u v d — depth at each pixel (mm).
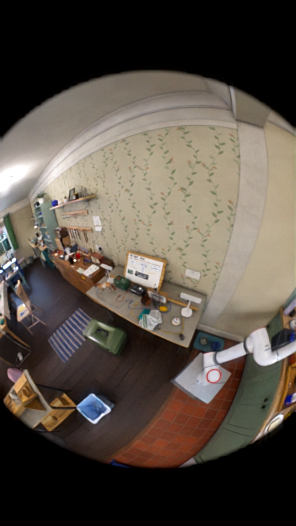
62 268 2077
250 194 552
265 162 341
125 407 806
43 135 291
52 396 657
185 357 1344
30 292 2283
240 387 791
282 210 460
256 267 801
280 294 748
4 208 1674
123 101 256
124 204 1110
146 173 826
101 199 1203
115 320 1851
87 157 912
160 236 1134
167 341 1556
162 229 1080
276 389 247
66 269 1978
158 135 565
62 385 879
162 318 1055
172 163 690
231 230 778
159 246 1205
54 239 2140
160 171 770
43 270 3057
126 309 1145
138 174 859
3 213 1820
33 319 1680
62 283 2564
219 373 590
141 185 914
